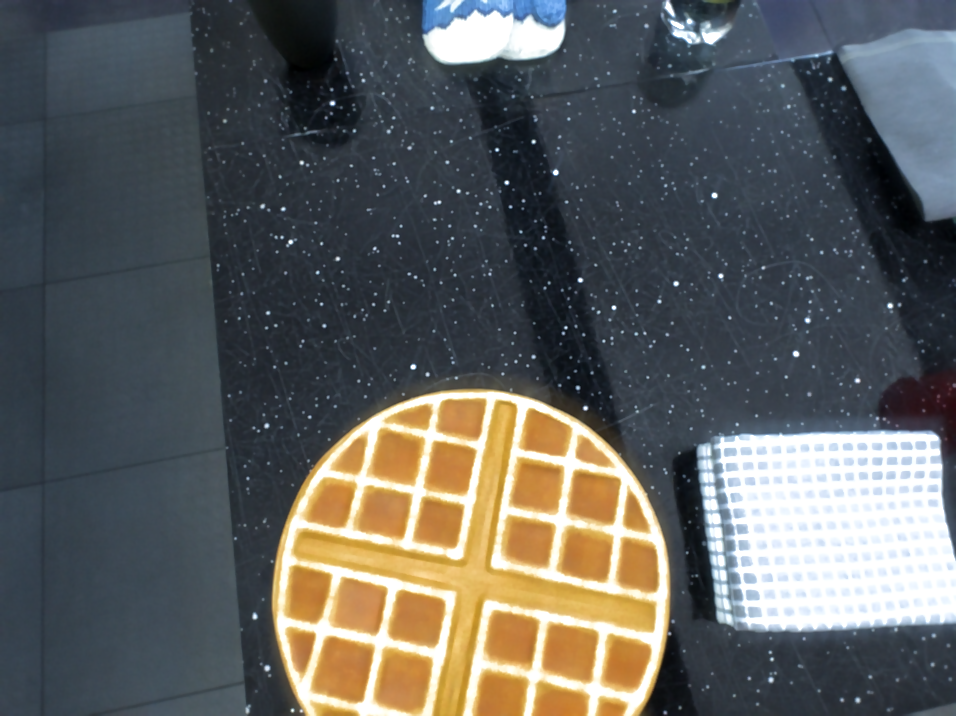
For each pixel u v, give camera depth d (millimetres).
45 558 1408
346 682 271
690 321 599
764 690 505
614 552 286
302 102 669
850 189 645
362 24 701
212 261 612
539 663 272
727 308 604
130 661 1348
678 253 621
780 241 626
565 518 290
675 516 545
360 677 272
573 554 287
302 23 603
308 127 659
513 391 576
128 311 1588
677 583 528
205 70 679
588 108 671
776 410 574
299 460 555
